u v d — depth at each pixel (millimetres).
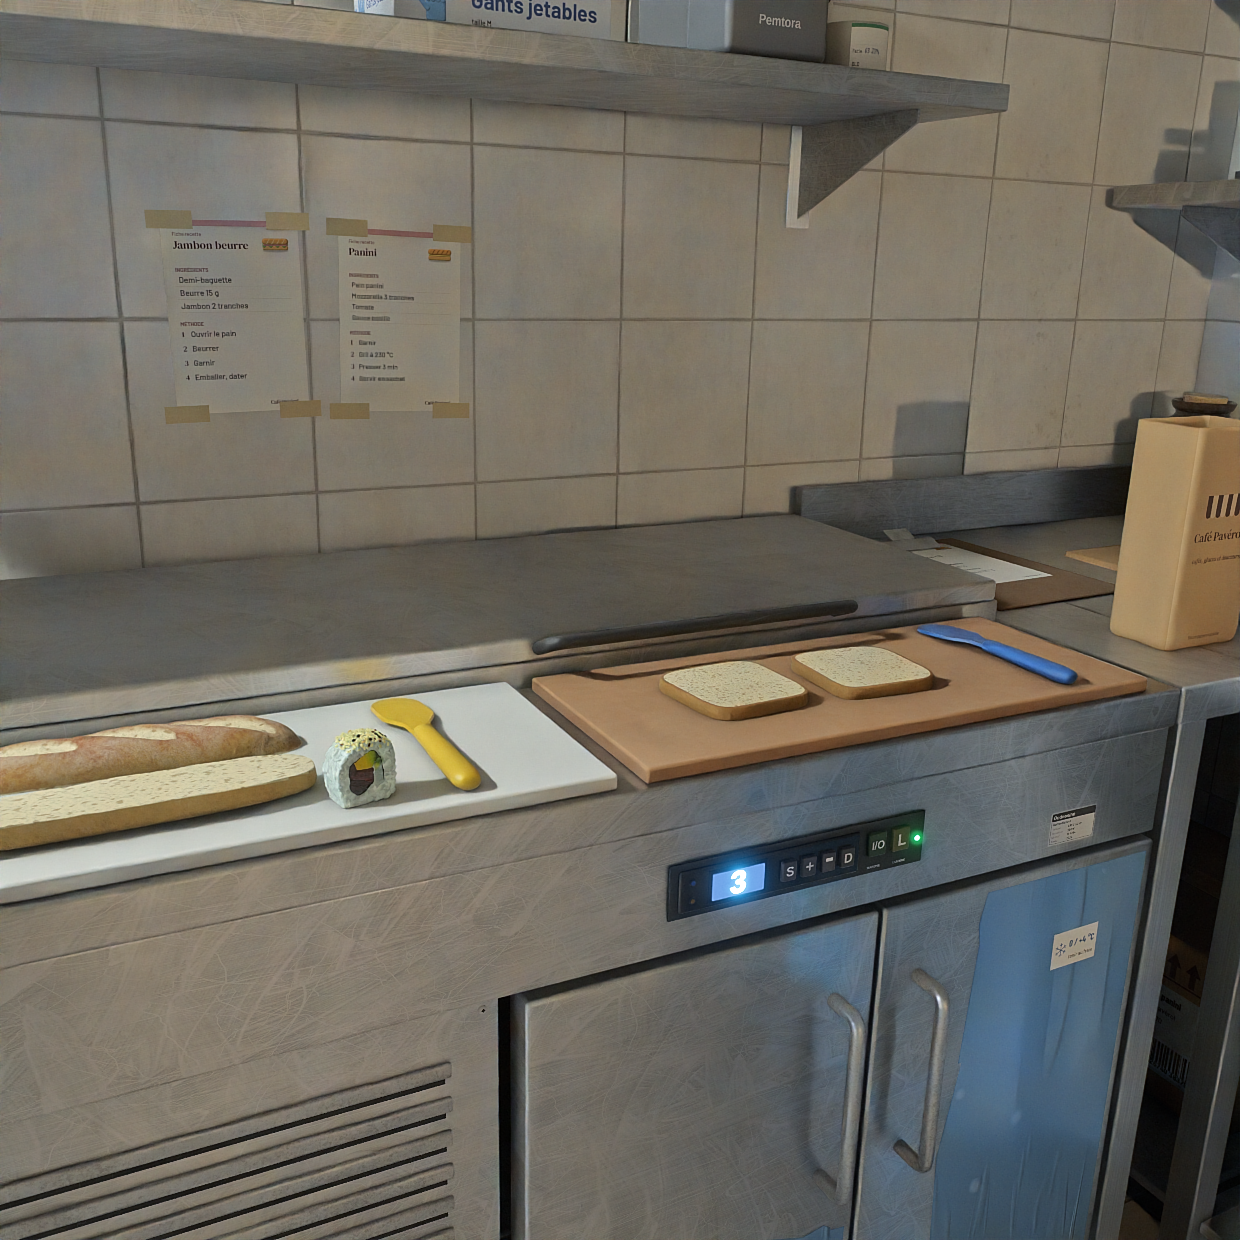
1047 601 1482
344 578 1323
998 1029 1201
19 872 760
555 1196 1000
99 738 904
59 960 769
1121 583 1342
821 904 1055
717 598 1277
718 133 1572
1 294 1261
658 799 940
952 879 1121
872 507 1799
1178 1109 1640
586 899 941
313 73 1251
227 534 1428
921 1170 1143
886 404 1808
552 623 1176
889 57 1655
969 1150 1232
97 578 1301
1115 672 1189
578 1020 962
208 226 1330
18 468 1311
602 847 934
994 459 1932
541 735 998
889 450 1833
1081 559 1709
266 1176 911
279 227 1363
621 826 931
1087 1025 1265
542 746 976
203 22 1032
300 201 1368
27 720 954
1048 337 1915
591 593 1286
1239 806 1334
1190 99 1916
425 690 1107
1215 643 1339
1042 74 1776
